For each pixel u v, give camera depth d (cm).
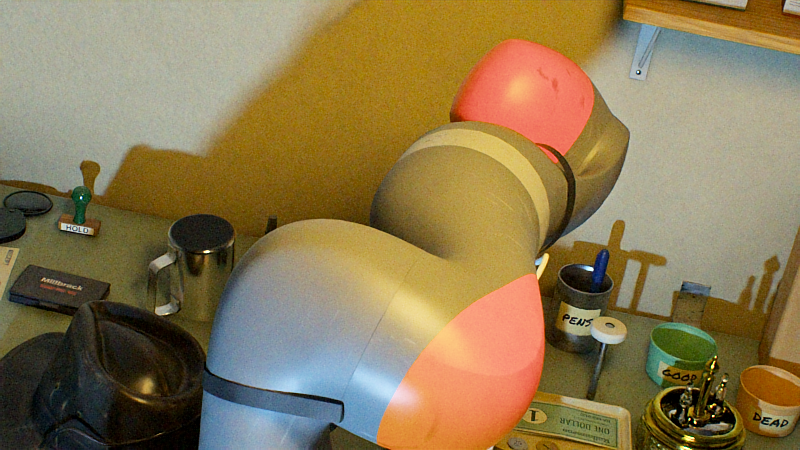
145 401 174.1
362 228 113.7
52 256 216.1
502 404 110.4
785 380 210.9
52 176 230.0
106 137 225.9
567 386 209.6
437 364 108.2
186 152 225.5
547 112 140.9
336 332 108.8
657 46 209.4
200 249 202.4
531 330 114.1
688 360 217.9
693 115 213.4
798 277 207.5
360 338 108.5
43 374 185.3
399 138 220.4
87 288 208.1
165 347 183.0
